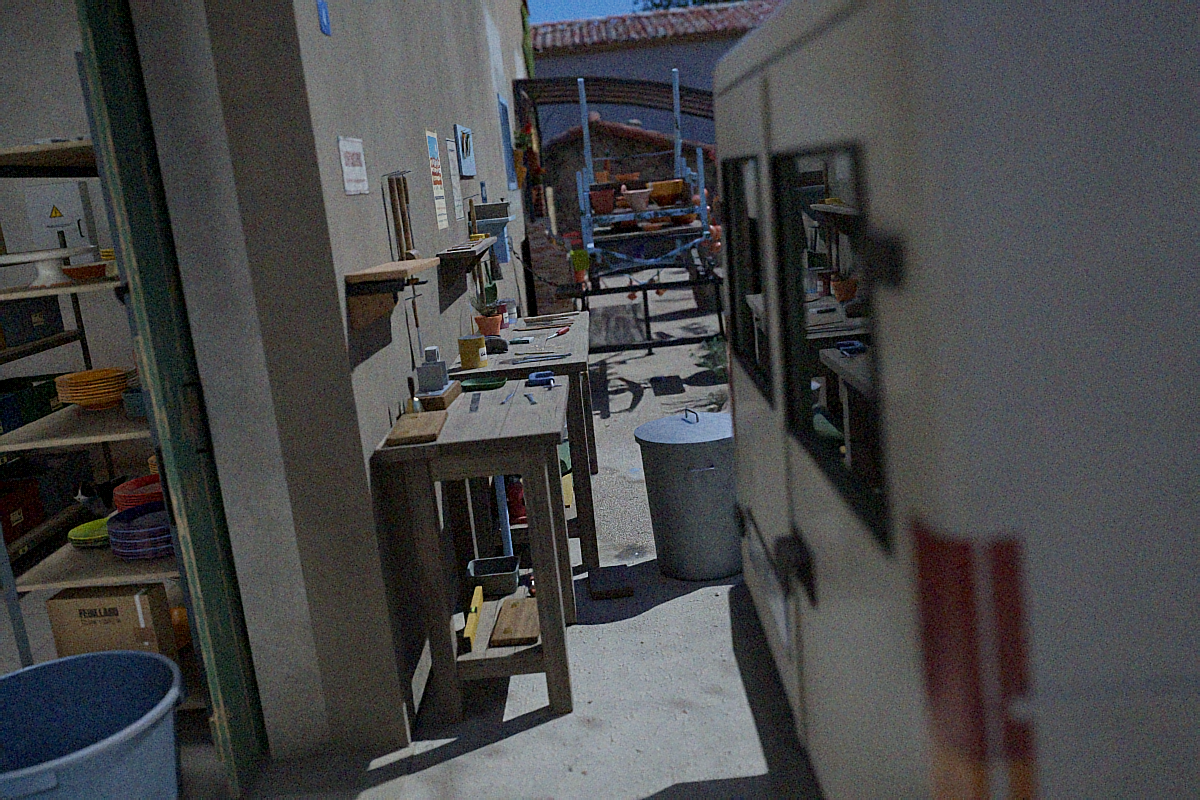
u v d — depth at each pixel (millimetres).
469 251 4345
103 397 3267
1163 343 926
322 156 2682
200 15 2556
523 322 5281
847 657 1426
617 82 9809
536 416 3055
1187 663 950
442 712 3095
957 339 928
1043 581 944
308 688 2950
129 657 2884
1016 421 932
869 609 1264
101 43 2425
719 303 7682
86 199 6371
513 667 3078
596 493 5214
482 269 5960
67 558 3219
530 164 12761
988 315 924
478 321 4801
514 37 10866
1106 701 949
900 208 973
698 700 3096
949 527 952
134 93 2575
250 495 2825
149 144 2633
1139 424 932
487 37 7738
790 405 1668
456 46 5775
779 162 1589
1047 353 927
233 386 2759
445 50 5295
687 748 2847
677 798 2627
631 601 3863
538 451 2922
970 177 914
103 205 6424
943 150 915
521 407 3198
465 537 3640
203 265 2689
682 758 2801
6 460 4808
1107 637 948
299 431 2787
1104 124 910
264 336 2730
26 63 6239
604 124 17091
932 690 1010
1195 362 927
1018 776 960
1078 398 930
